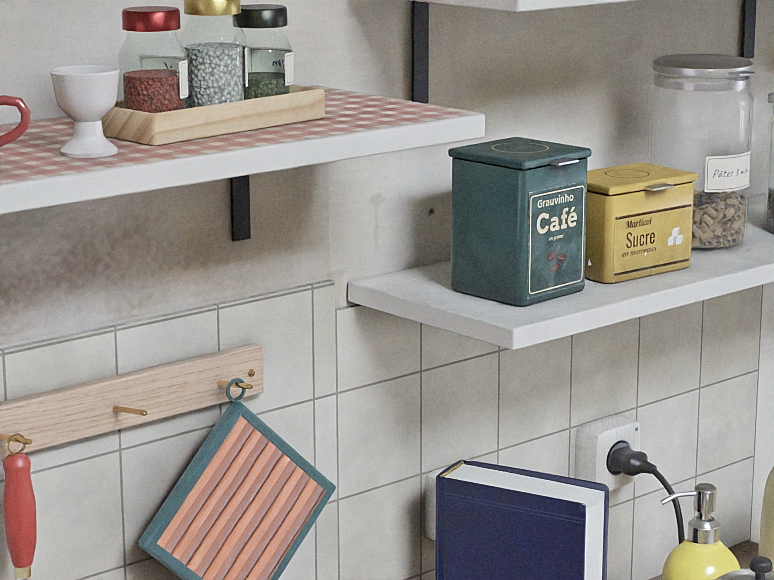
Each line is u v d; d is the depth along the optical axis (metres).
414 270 1.795
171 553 1.611
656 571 2.146
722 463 2.190
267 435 1.658
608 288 1.724
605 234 1.725
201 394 1.640
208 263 1.645
